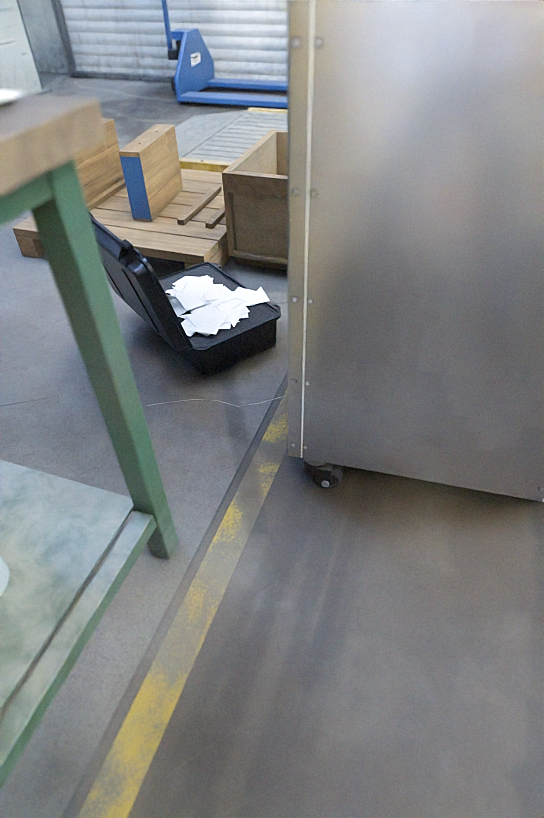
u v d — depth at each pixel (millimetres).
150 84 4710
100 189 2371
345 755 871
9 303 1965
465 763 859
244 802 827
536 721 901
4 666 818
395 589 1086
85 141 575
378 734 892
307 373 1054
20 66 3954
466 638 1008
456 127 693
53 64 5157
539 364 903
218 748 882
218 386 1580
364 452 1170
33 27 4982
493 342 897
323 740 888
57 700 944
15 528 1008
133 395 849
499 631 1017
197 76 4228
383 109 701
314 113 726
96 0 4532
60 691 955
